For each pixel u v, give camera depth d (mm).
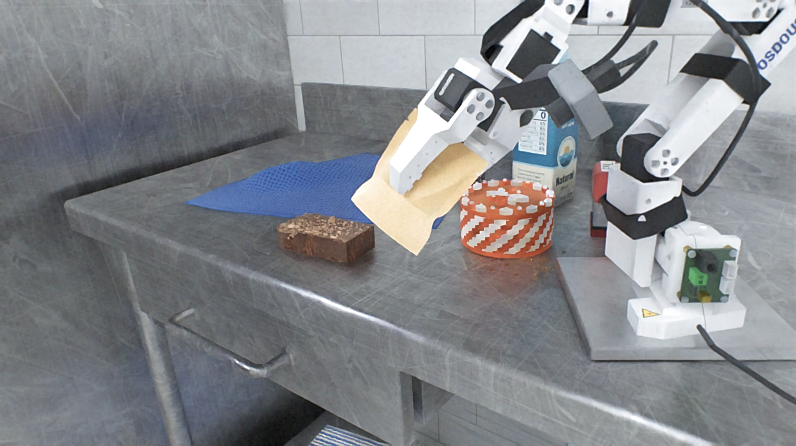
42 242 871
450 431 1281
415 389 569
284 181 833
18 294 858
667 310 422
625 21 363
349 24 1066
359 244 606
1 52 782
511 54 355
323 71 1147
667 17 368
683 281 399
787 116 678
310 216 656
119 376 1016
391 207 409
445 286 540
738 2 369
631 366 414
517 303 504
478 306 503
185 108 1017
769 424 354
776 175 704
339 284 556
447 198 405
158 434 1106
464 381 451
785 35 381
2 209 820
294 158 1001
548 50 357
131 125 945
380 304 516
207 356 1163
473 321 481
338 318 524
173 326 688
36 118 832
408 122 419
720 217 657
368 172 870
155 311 812
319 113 1161
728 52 415
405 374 532
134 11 913
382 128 1071
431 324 480
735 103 395
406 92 1008
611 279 510
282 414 1376
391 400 543
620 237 452
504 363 426
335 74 1130
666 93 432
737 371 402
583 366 417
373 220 417
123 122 934
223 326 701
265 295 588
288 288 561
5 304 847
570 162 712
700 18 369
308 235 614
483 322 479
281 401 1364
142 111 955
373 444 1293
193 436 1174
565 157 699
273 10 1126
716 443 343
